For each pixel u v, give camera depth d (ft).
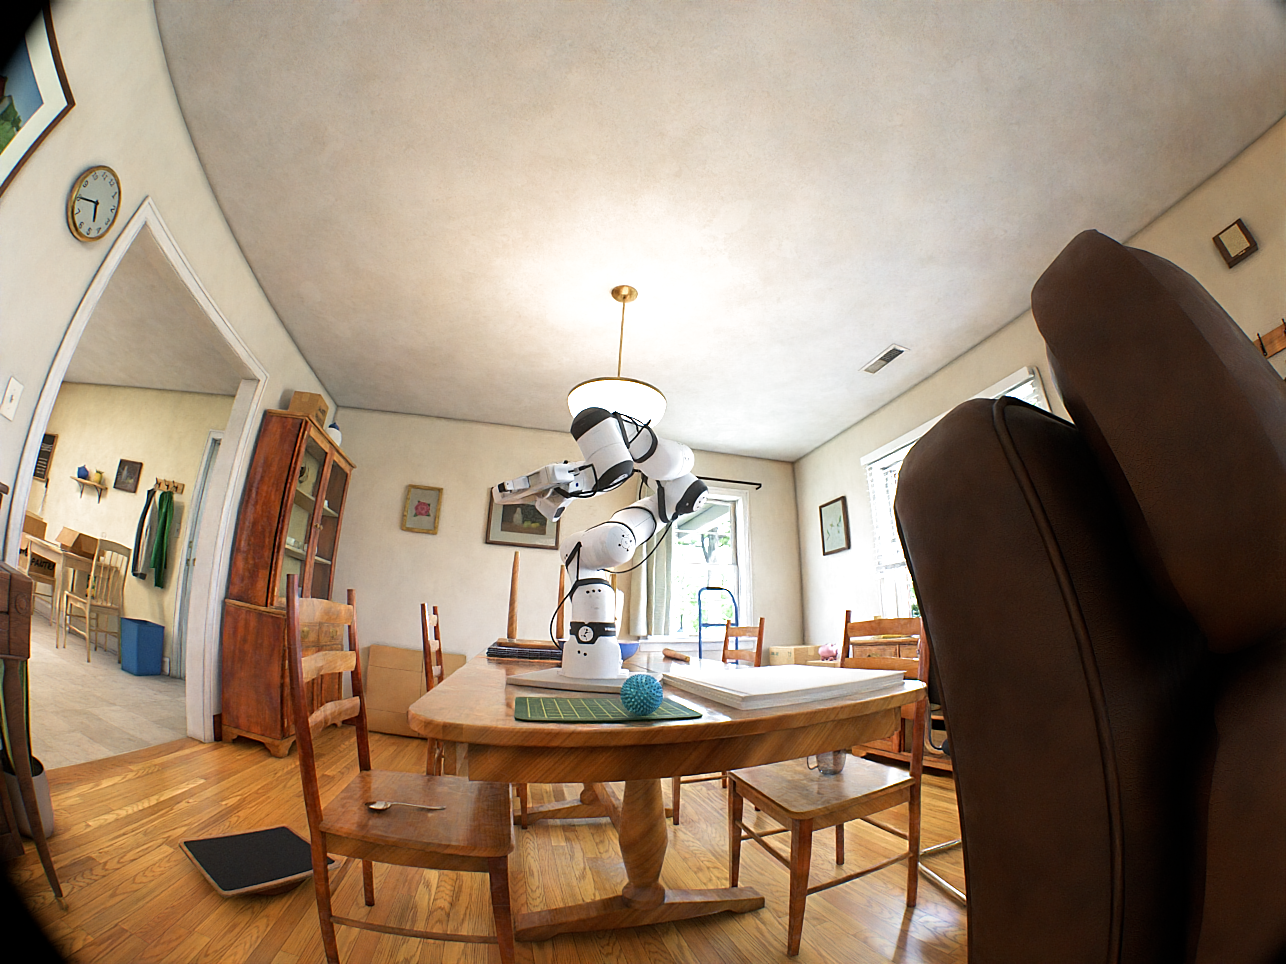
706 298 7.171
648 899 2.862
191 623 4.704
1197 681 0.399
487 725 1.749
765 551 13.087
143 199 2.335
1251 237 2.180
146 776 2.298
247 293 5.391
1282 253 1.767
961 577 0.573
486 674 3.511
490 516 10.812
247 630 5.447
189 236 3.493
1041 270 5.627
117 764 2.030
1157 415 0.321
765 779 3.604
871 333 7.855
